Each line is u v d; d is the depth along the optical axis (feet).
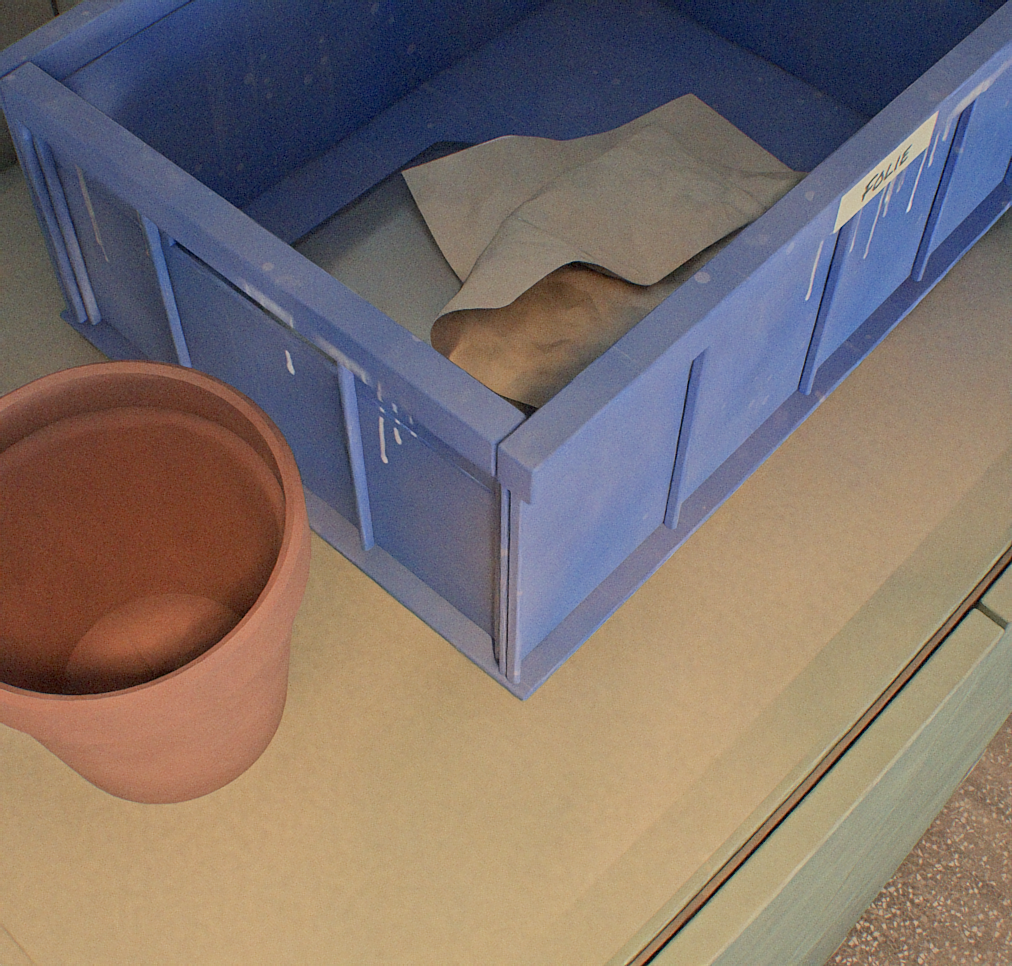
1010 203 2.388
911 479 2.103
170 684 1.420
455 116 2.478
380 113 2.482
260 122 2.244
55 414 1.681
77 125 1.716
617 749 1.853
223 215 1.623
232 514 1.774
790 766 1.839
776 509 2.070
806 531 2.049
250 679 1.567
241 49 2.106
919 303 2.305
